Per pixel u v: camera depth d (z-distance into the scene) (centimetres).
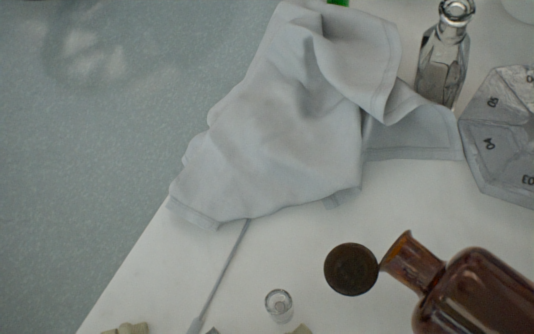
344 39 66.0
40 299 152.6
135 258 60.6
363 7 68.5
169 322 58.3
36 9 181.9
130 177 162.0
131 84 171.3
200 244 60.6
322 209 61.0
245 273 59.4
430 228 59.7
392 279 58.3
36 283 154.1
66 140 166.8
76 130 167.6
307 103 64.0
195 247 60.6
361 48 64.0
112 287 59.8
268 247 60.1
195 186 61.3
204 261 60.0
